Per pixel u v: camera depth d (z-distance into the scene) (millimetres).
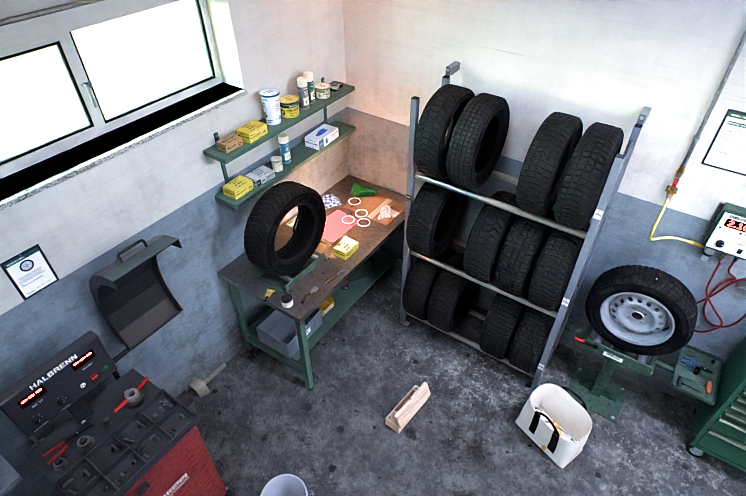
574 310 3727
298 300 3162
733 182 2630
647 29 2470
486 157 3256
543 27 2744
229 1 2636
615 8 2498
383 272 4311
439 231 3803
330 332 4080
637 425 3465
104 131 2515
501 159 3364
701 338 3249
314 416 3504
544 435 3218
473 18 2939
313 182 3906
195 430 2550
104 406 2562
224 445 3338
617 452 3315
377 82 3600
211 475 2845
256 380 3729
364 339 4026
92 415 2523
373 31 3382
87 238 2463
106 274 2254
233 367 3815
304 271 3292
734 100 2427
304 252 3294
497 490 3123
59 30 2014
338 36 3493
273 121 3066
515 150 3265
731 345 3154
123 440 2414
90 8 2080
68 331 2571
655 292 2808
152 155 2596
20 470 2644
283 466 3232
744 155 2526
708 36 2346
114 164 2436
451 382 3722
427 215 3225
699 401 3391
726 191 2673
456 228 3693
